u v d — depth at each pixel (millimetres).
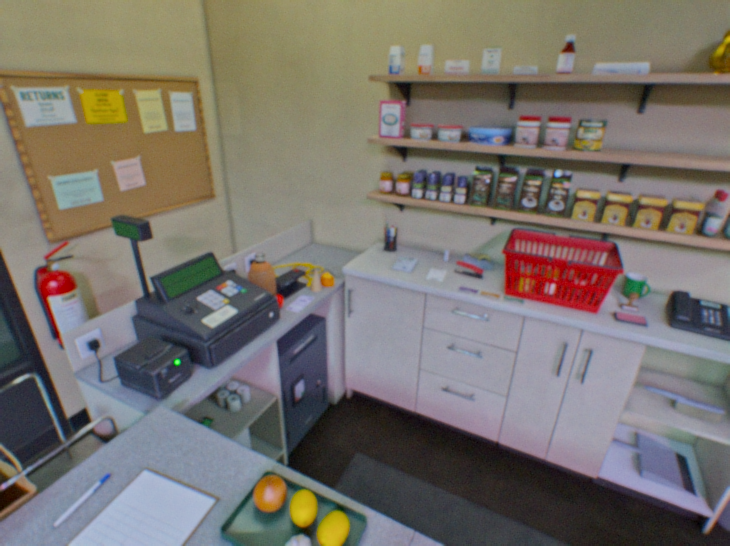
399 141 1900
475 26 1775
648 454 1958
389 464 2025
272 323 1734
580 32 1615
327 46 2117
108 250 2161
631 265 1840
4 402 1885
